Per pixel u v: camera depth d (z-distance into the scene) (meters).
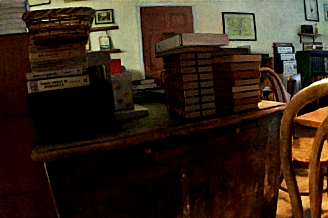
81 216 0.558
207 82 0.721
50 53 0.642
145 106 1.036
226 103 0.794
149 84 1.936
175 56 0.707
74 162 0.538
